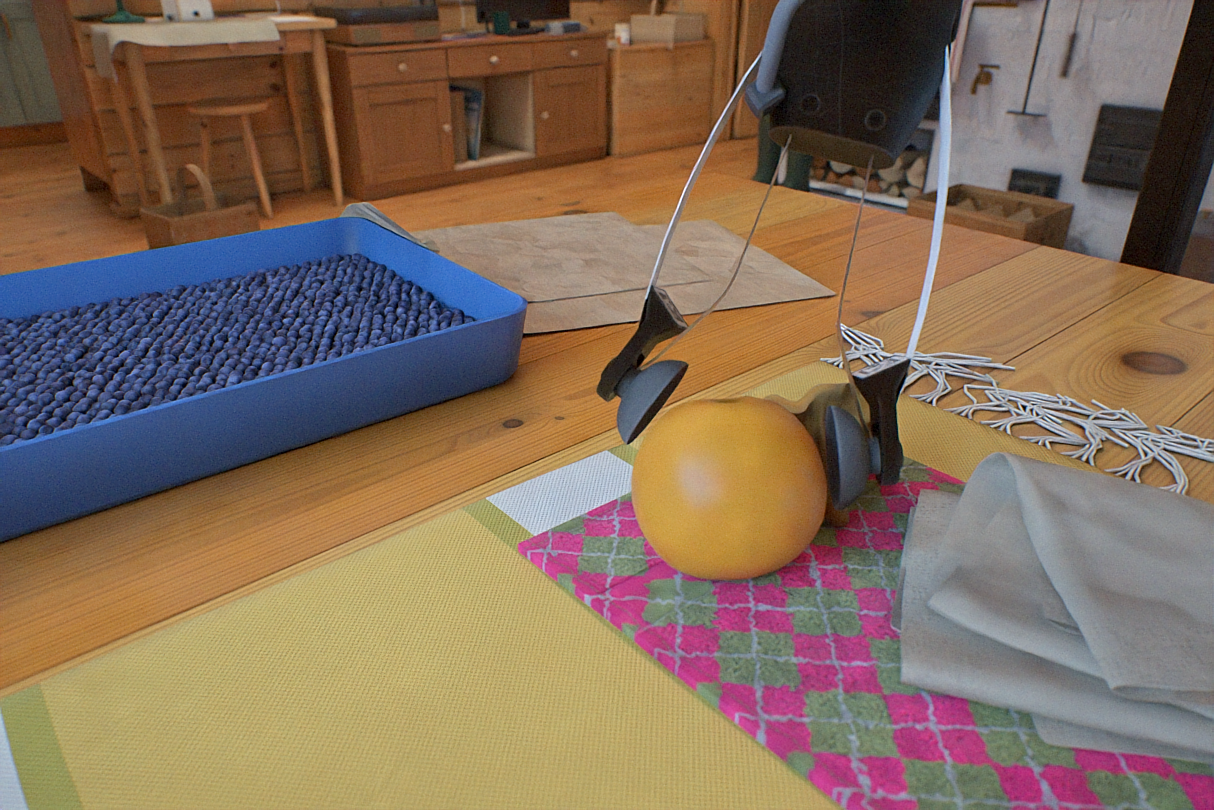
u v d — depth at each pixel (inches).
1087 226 117.95
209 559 13.49
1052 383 19.09
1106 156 111.87
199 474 15.32
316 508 14.74
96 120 132.64
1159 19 104.66
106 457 14.09
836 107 12.72
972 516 13.26
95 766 9.95
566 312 22.77
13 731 10.40
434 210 142.50
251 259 23.42
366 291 22.11
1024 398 18.29
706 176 37.17
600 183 159.61
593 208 32.41
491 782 9.76
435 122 149.97
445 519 14.33
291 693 10.94
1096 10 109.39
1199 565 11.52
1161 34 104.97
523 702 10.81
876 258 27.03
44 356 18.32
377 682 11.11
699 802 9.53
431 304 21.32
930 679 10.53
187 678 11.17
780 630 11.73
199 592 12.79
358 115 140.22
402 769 9.92
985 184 126.77
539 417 17.67
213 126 142.31
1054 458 16.09
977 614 11.09
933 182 132.77
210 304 21.10
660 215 31.53
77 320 20.27
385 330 19.86
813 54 12.76
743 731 10.41
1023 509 12.74
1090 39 110.85
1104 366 19.89
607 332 21.68
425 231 29.46
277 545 13.81
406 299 21.53
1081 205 117.72
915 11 12.47
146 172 138.13
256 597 12.58
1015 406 18.11
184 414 14.57
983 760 9.83
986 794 9.43
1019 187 121.51
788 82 12.97
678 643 11.51
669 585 12.57
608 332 21.68
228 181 147.16
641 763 9.99
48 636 11.96
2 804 9.50
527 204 145.98
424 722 10.53
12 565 13.35
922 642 11.05
